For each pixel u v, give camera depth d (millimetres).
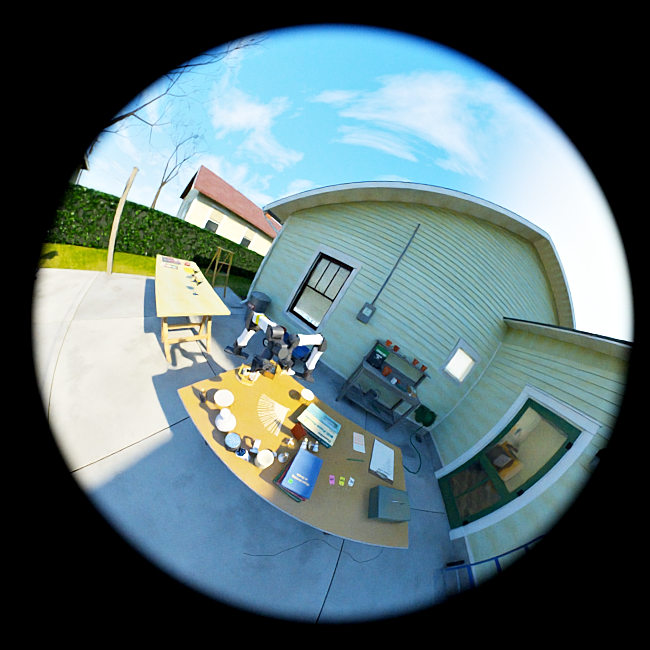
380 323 2232
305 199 2163
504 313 1384
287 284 2739
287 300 2736
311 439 606
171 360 841
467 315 1705
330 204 2298
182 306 766
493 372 1362
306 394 847
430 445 1652
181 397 351
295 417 698
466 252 1585
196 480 277
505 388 974
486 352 1574
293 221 2603
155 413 396
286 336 2569
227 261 4133
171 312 629
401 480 483
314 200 2198
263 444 444
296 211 2563
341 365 2492
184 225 1963
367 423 1841
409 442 1714
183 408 630
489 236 1313
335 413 901
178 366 870
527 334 885
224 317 2173
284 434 556
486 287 1510
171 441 359
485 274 1489
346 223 2252
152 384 518
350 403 2148
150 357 640
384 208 1981
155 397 476
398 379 2133
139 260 1115
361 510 277
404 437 1810
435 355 1952
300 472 355
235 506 279
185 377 856
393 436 1751
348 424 850
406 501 296
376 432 1714
